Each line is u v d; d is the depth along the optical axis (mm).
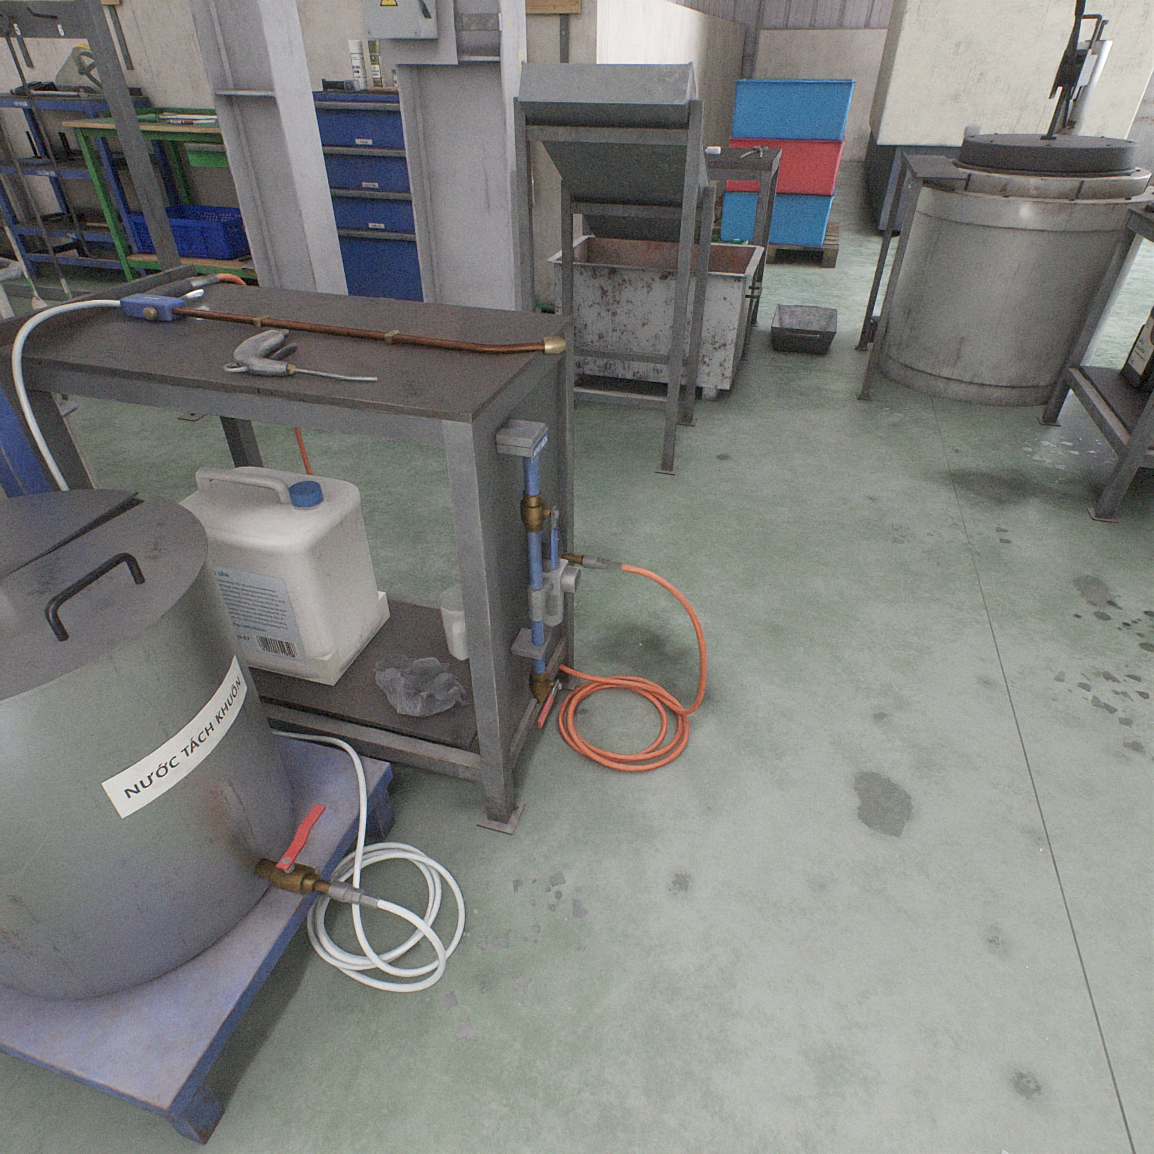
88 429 2706
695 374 2659
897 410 2891
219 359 997
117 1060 870
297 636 1335
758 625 1788
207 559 879
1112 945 1148
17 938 828
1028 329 2735
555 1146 932
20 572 814
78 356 1002
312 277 2813
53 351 1018
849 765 1434
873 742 1483
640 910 1188
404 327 1121
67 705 699
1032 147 2549
